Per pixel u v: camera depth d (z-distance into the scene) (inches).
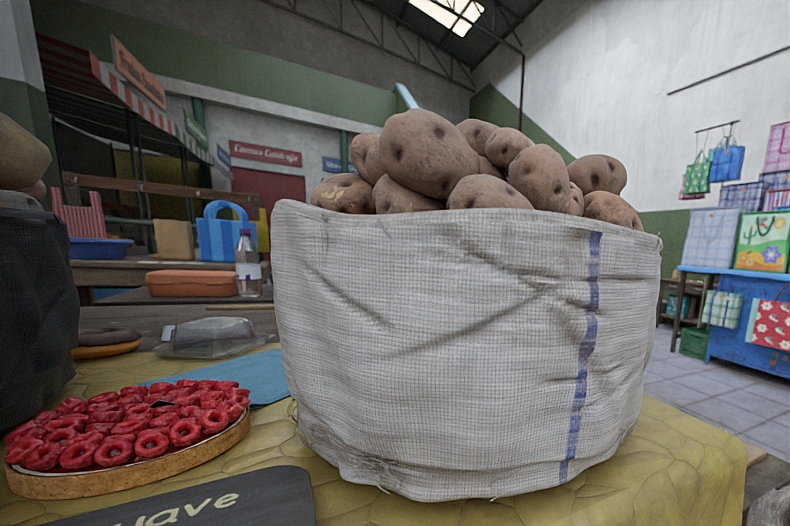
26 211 13.41
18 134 12.83
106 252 82.61
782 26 163.01
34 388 13.70
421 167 9.76
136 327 28.67
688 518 14.67
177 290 41.74
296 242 10.36
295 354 10.91
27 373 13.22
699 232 138.34
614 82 251.11
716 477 15.48
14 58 81.40
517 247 8.94
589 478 13.35
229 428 13.60
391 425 9.74
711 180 151.04
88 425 11.85
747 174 178.71
